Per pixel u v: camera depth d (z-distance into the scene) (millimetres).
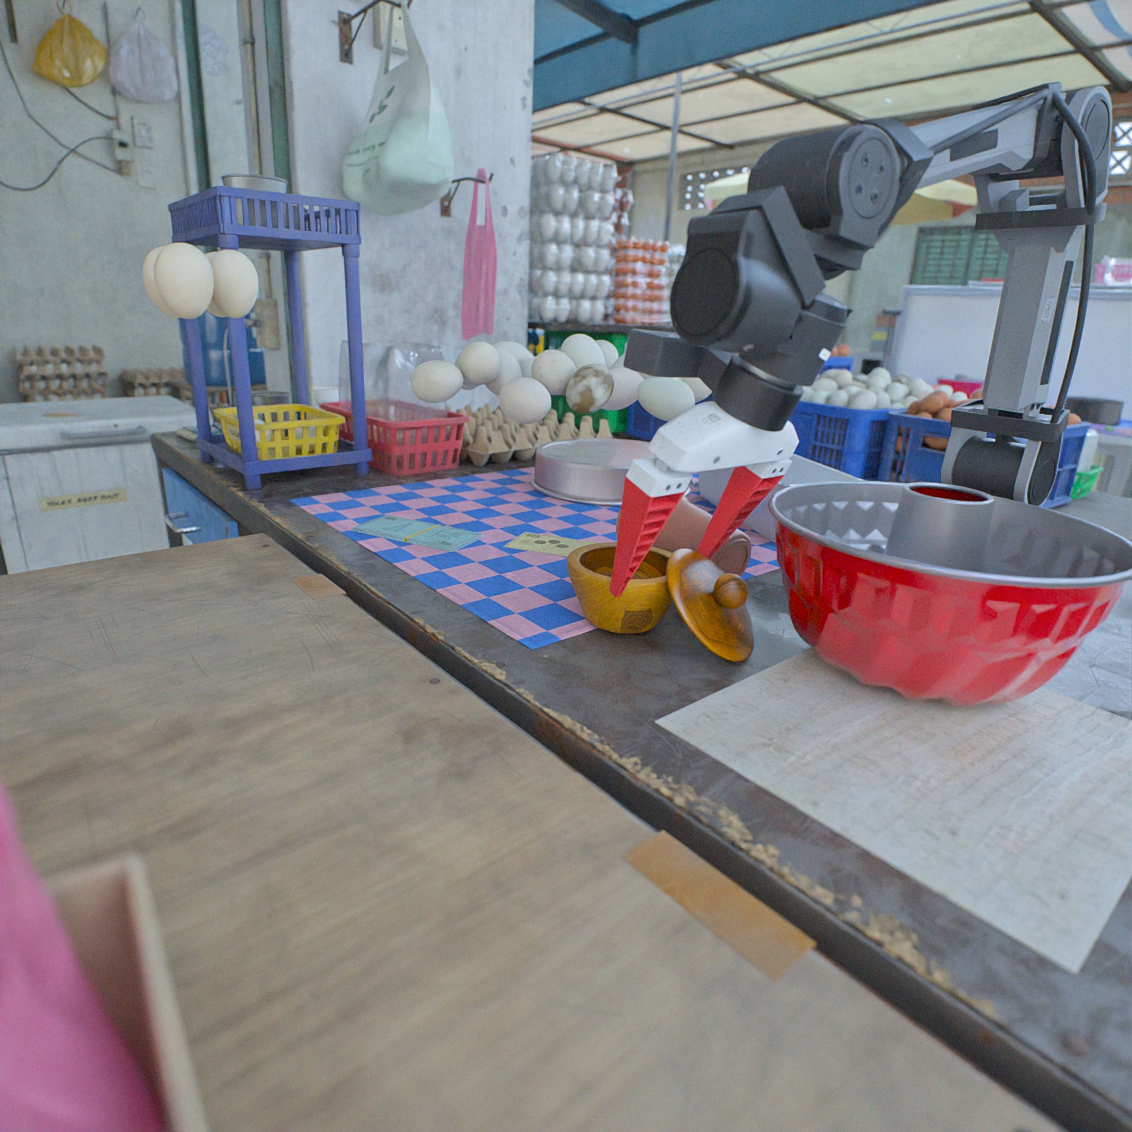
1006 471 640
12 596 606
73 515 1551
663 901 318
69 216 2854
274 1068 239
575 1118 228
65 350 2949
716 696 493
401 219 1633
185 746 414
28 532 1504
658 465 462
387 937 294
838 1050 253
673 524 692
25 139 2690
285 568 698
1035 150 504
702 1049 252
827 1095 237
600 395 712
